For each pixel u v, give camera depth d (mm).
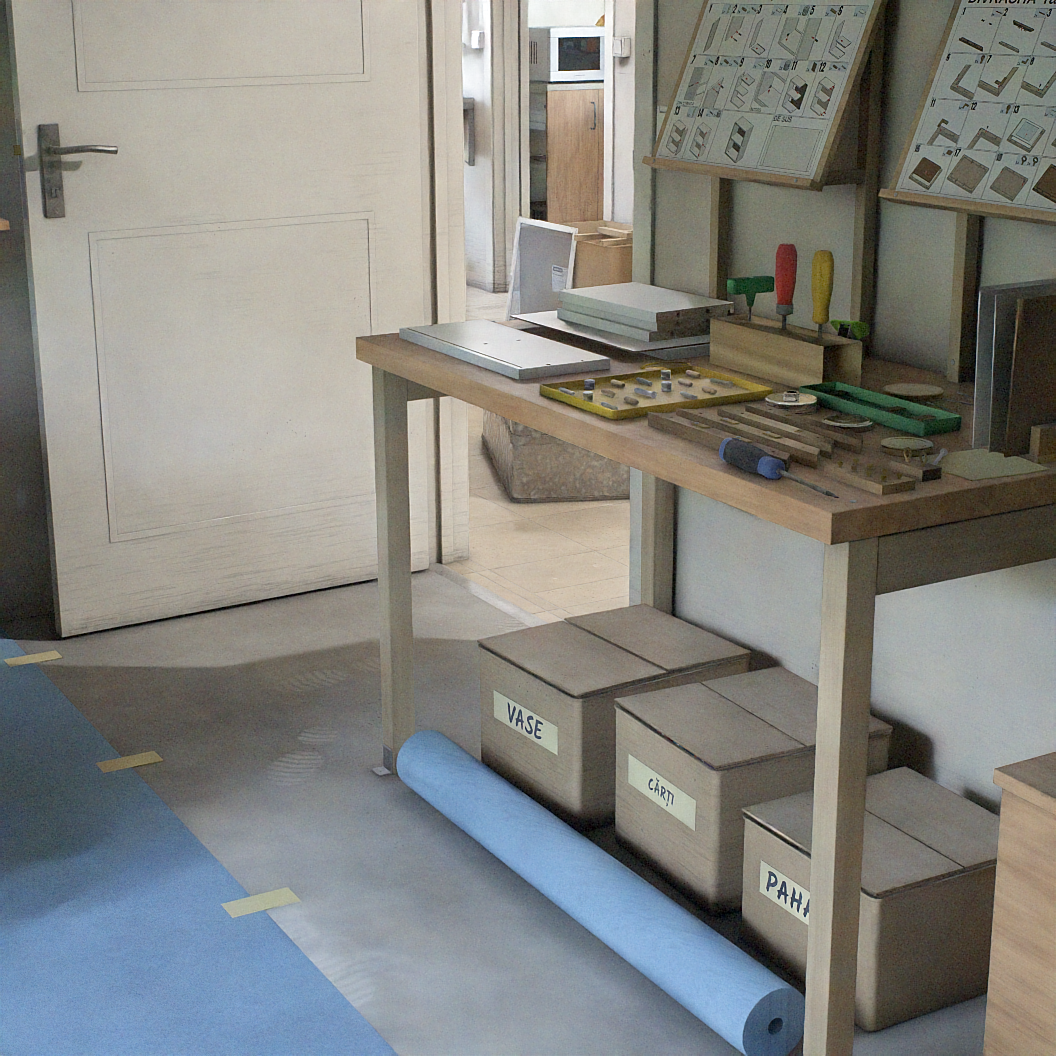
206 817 3143
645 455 2388
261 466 4137
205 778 3296
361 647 3940
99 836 3070
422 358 2932
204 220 3931
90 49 3719
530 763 3157
